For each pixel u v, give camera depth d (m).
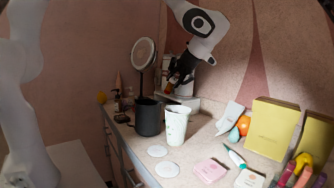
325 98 0.221
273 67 0.384
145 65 0.738
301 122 0.302
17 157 0.153
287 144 0.249
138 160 0.306
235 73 0.524
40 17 0.172
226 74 0.561
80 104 0.732
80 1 0.571
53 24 0.516
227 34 0.525
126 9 0.763
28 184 0.160
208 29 0.374
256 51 0.431
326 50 0.196
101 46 0.738
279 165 0.250
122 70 0.859
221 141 0.408
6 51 0.107
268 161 0.278
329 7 0.066
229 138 0.396
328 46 0.185
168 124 0.368
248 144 0.350
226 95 0.572
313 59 0.247
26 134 0.179
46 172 0.216
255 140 0.331
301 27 0.258
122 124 0.502
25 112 0.181
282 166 0.243
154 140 0.408
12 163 0.144
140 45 0.774
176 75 0.642
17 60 0.144
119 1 0.718
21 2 0.104
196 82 0.716
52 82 0.597
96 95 0.787
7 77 0.120
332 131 0.138
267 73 0.407
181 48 0.783
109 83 0.824
